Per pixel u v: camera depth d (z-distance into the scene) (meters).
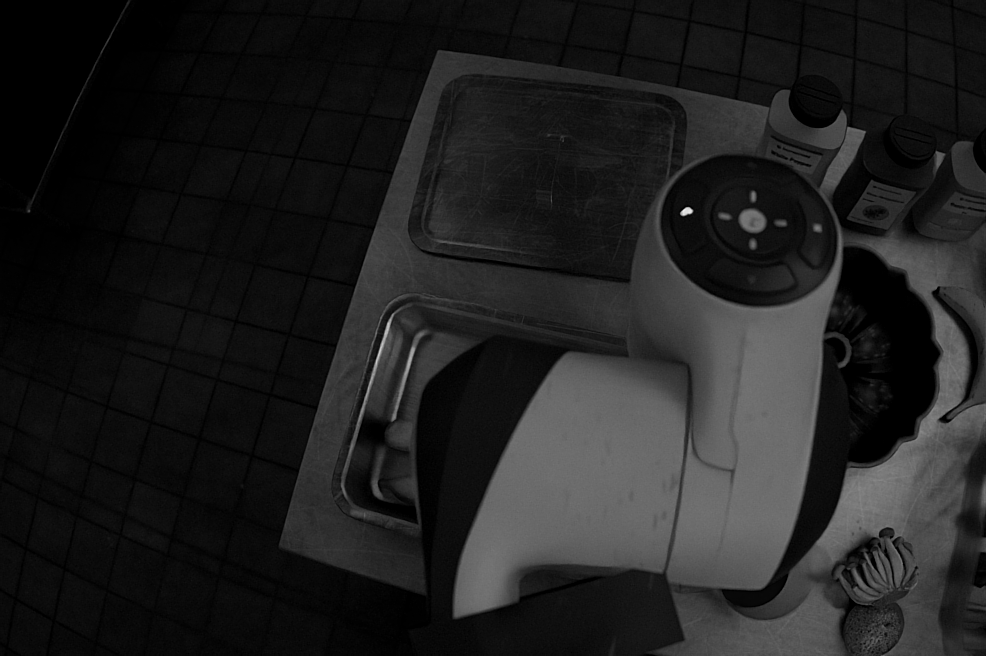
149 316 2.036
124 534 1.886
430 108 1.041
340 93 2.131
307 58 2.183
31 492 1.955
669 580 0.315
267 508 1.854
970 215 0.817
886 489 0.835
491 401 0.309
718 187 0.289
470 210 0.993
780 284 0.271
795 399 0.285
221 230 2.070
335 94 2.133
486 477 0.302
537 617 0.303
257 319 1.985
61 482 1.949
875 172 0.780
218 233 2.069
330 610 1.770
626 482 0.295
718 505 0.289
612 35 2.064
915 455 0.839
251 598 1.800
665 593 0.306
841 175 0.940
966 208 0.802
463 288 0.968
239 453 1.899
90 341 2.046
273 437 1.898
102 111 2.261
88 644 1.820
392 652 1.726
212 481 1.890
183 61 2.259
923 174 0.772
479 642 0.300
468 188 1.001
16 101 2.027
